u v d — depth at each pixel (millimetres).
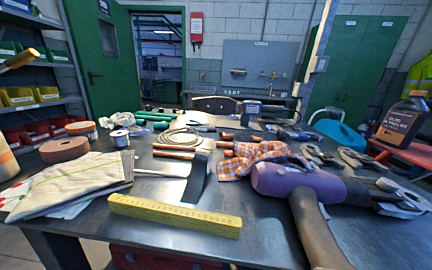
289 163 288
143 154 414
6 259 782
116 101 2114
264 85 2316
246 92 2407
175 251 194
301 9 1937
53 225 214
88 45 1623
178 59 5018
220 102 674
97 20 1695
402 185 350
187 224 217
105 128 582
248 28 2082
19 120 1256
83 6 1528
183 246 198
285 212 259
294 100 2301
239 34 2122
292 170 267
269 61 2186
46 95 1180
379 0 1817
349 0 1850
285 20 2000
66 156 353
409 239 225
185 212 217
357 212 268
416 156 507
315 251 174
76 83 1709
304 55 2123
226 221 207
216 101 675
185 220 214
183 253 194
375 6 1842
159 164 373
